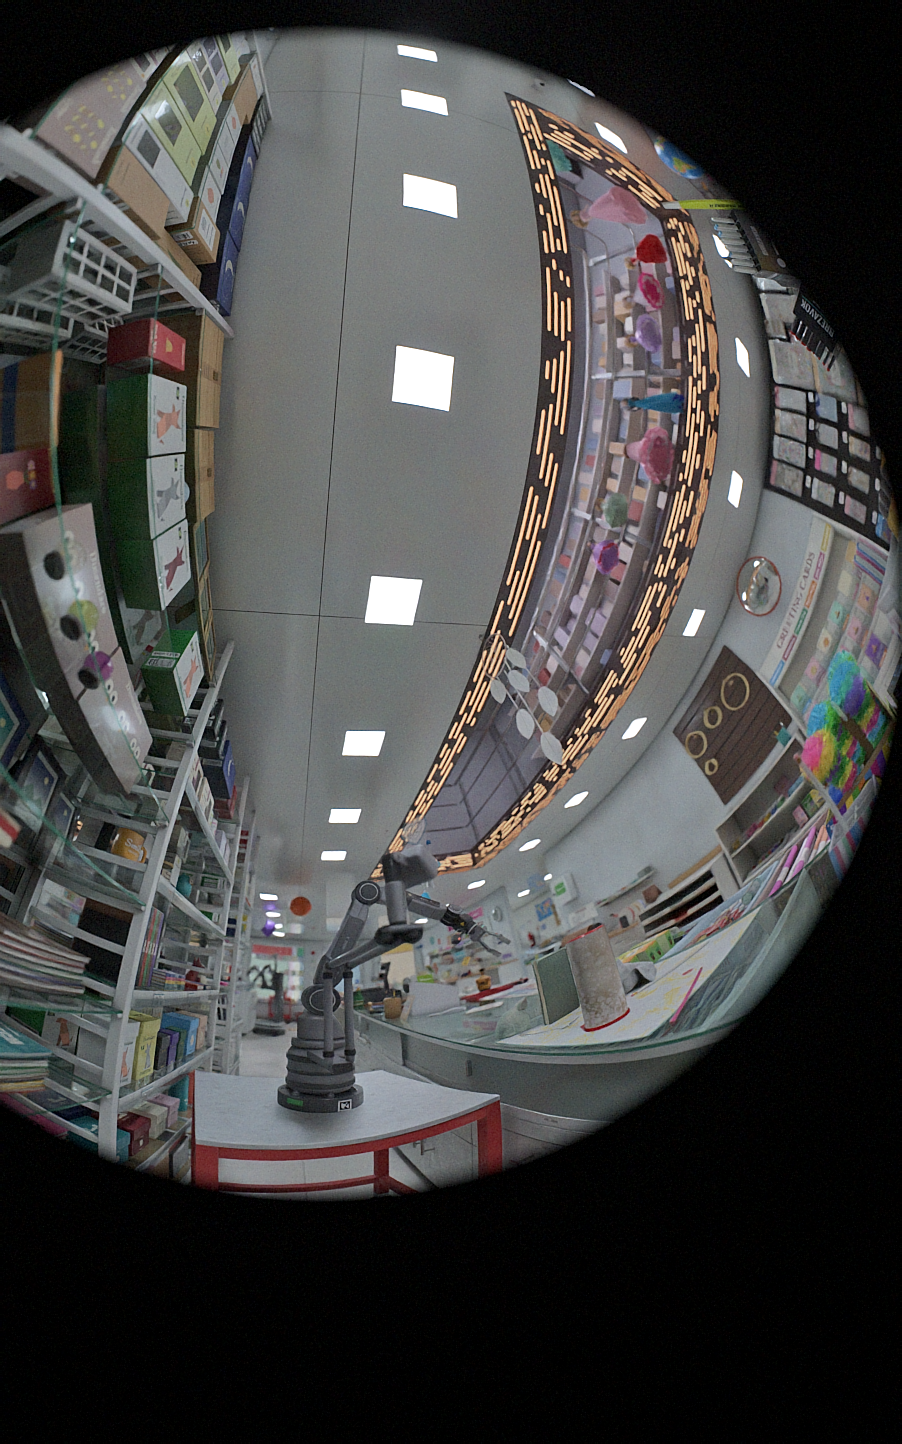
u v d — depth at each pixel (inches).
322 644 51.88
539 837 100.85
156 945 17.93
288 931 187.19
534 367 31.22
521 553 44.26
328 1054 9.38
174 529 26.06
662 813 59.46
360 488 40.67
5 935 5.23
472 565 45.52
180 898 23.08
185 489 28.29
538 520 41.87
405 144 12.49
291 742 63.07
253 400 35.16
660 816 59.83
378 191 19.06
